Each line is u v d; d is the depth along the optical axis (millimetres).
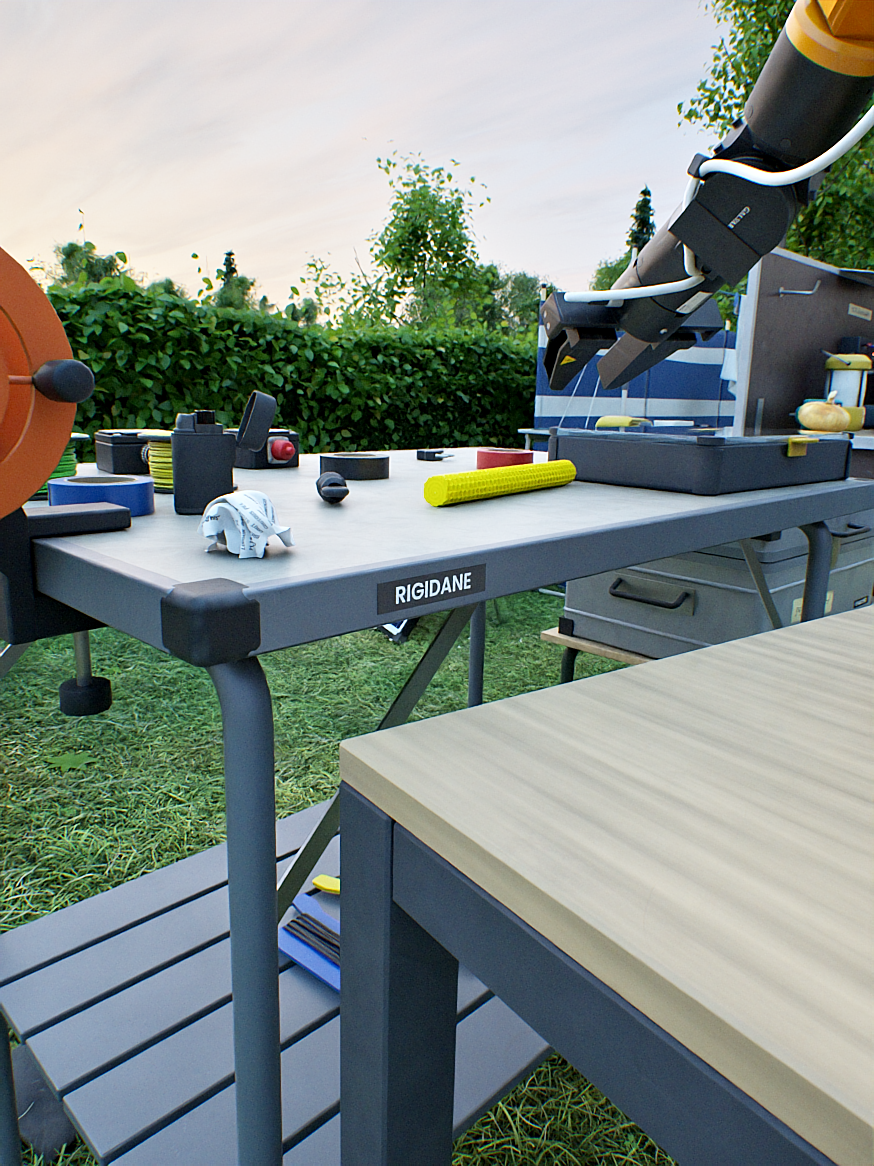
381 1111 314
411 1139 324
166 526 444
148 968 712
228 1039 636
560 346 660
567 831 248
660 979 190
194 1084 594
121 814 1544
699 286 545
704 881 224
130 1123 561
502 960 242
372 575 347
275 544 400
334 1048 630
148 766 1753
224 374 3389
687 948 196
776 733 325
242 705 351
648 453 677
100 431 717
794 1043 168
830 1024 174
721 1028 177
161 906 797
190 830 1503
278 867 867
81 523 409
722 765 296
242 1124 400
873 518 1182
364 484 669
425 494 549
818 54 409
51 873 1355
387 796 283
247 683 353
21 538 389
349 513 508
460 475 560
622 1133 896
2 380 333
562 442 742
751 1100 176
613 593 1096
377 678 2327
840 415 1458
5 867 1374
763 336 1547
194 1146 546
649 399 4853
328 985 688
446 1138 337
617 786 278
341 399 3694
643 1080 200
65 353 348
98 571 345
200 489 484
